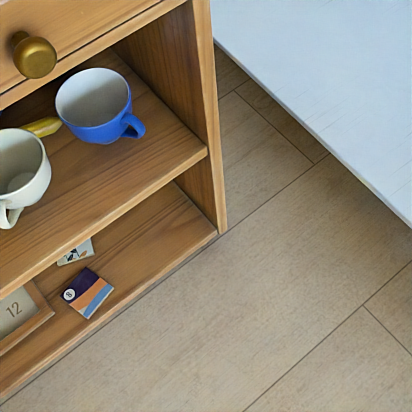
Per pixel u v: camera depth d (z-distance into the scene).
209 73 0.486
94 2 0.340
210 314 0.810
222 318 0.806
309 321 0.795
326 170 0.927
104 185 0.572
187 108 0.568
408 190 0.637
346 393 0.741
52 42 0.340
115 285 0.760
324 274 0.831
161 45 0.518
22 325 0.725
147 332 0.802
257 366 0.767
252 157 0.950
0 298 0.528
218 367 0.769
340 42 0.766
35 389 0.769
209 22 0.434
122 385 0.765
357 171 0.656
